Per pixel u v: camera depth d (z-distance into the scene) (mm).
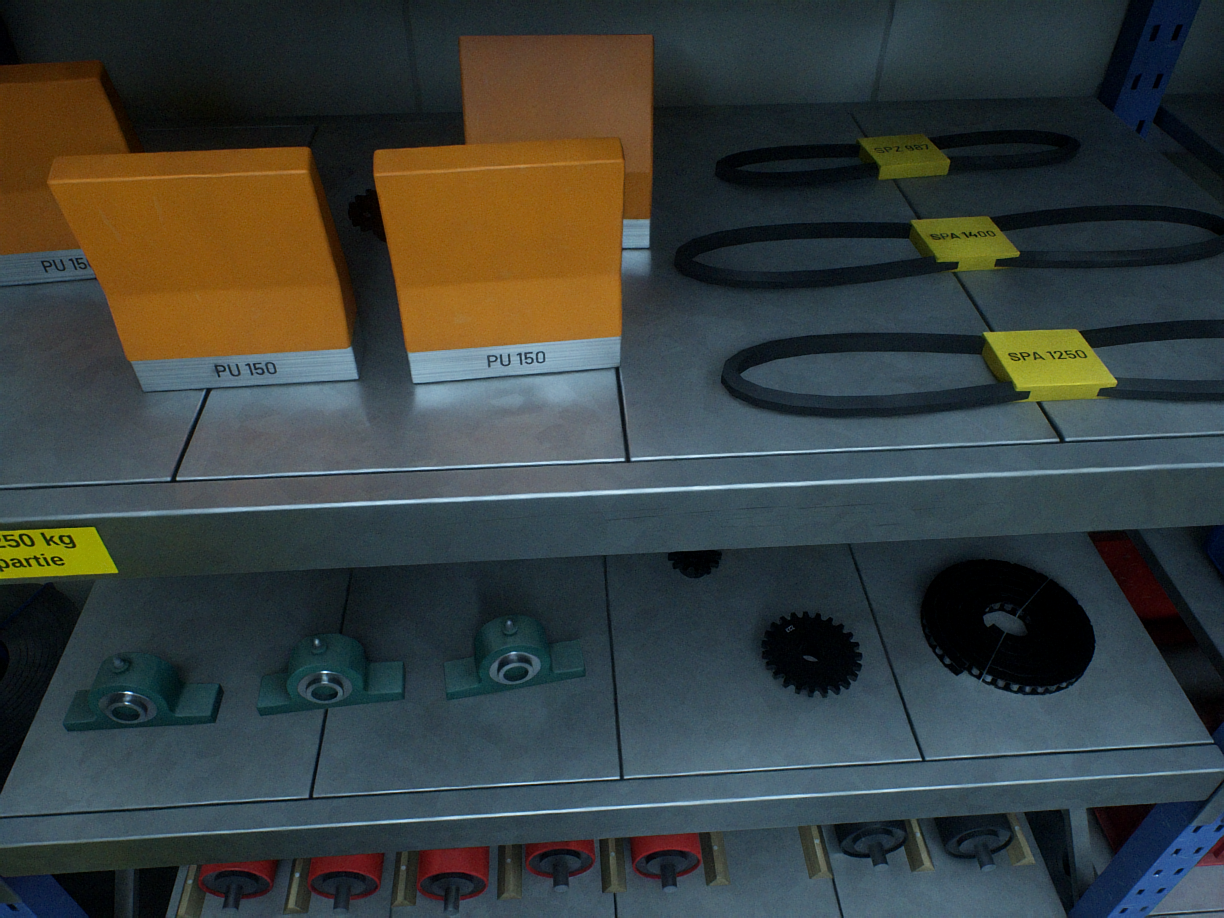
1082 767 870
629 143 730
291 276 596
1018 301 728
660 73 997
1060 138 933
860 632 985
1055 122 985
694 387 648
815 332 697
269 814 836
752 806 854
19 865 838
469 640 977
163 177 534
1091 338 674
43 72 647
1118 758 877
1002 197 858
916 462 591
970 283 748
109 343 686
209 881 1162
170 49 949
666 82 1004
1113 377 632
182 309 603
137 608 1008
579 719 907
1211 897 1193
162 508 560
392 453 597
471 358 641
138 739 891
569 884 1204
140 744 887
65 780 860
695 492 576
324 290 606
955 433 612
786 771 867
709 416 624
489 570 1049
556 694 928
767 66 1000
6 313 715
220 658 960
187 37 942
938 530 615
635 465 589
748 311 718
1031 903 1186
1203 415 625
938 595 1021
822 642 944
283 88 982
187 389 645
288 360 636
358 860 1145
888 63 1006
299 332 620
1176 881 1037
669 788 854
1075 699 924
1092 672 947
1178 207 844
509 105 717
